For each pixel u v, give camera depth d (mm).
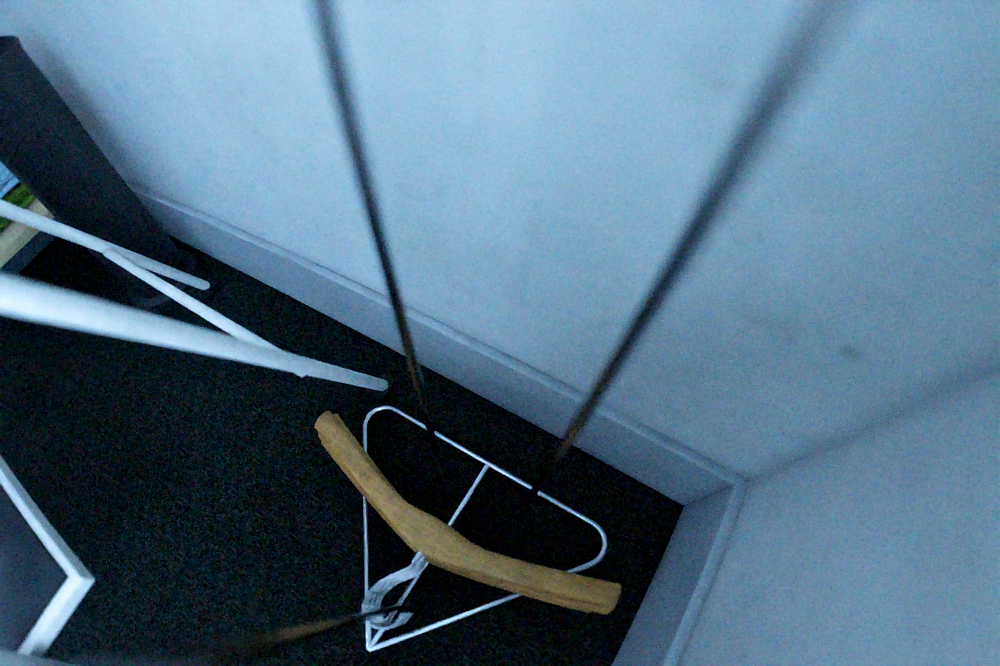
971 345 190
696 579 411
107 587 545
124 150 618
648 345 365
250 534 571
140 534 576
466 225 366
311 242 553
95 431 650
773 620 285
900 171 154
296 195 472
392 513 451
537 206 306
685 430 439
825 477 314
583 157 251
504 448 608
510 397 586
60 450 639
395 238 442
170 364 697
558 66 210
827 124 159
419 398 400
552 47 202
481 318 485
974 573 153
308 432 631
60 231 466
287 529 573
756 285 255
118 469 620
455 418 630
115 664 89
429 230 400
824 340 255
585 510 566
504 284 409
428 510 576
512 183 300
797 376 293
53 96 430
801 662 234
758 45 151
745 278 256
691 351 340
